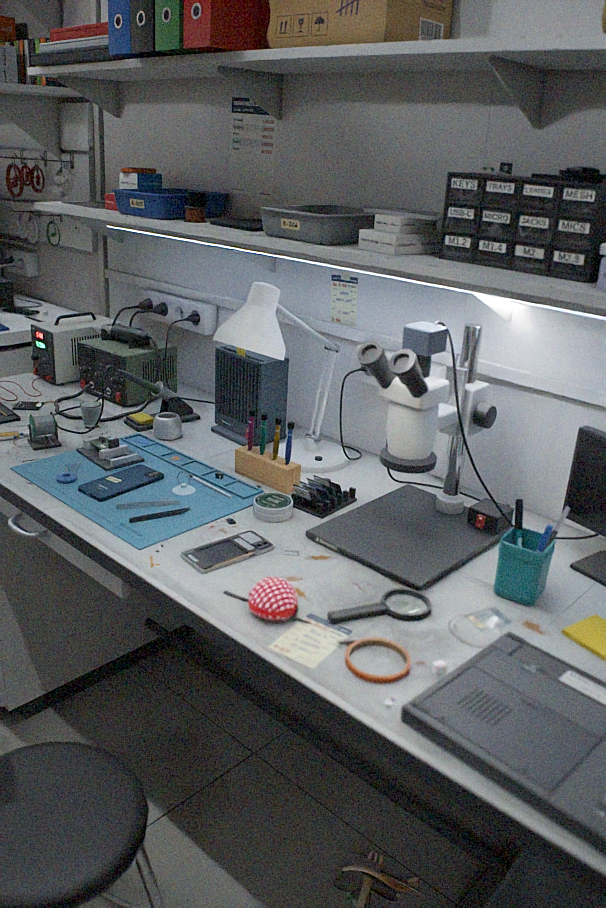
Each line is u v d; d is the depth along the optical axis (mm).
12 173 2464
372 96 1463
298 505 1417
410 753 855
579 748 838
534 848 763
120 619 2080
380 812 1735
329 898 1521
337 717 928
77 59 1675
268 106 1596
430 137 1401
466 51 1081
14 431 1665
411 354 1099
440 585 1192
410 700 902
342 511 1416
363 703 928
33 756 1184
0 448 1611
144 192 1815
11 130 2405
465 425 1310
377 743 889
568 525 1408
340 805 1749
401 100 1422
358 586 1177
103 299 2277
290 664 992
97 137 2104
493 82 1291
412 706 893
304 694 961
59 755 1190
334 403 1735
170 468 1552
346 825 1696
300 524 1360
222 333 1364
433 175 1417
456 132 1362
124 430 1746
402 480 1563
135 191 1796
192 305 1931
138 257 2104
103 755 1198
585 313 1078
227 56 1399
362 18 1202
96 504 1384
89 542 1262
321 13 1249
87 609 1983
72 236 2306
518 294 1139
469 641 1057
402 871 1589
